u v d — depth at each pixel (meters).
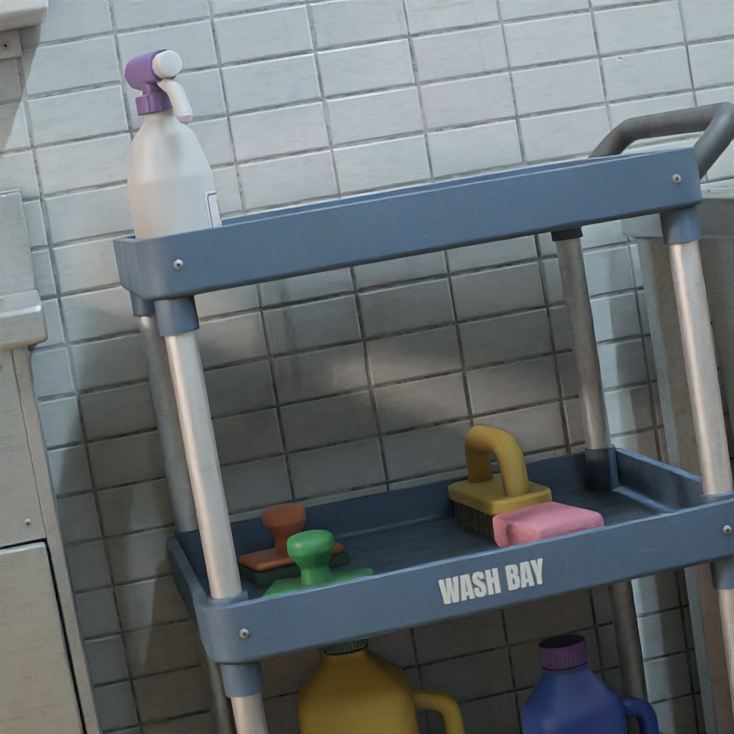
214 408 1.871
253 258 1.450
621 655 1.910
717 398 1.549
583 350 1.868
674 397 1.872
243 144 1.855
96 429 1.850
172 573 1.877
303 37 1.857
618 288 1.944
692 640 1.994
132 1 1.821
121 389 1.851
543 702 1.667
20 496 1.494
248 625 1.473
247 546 1.844
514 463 1.712
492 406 1.928
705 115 1.603
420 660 1.936
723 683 1.910
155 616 1.877
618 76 1.925
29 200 1.818
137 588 1.871
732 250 1.741
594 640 1.972
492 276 1.916
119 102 1.827
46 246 1.825
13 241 1.802
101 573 1.863
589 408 1.876
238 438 1.879
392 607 1.495
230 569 1.480
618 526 1.527
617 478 1.886
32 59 1.806
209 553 1.477
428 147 1.892
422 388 1.911
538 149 1.914
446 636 1.939
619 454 1.876
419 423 1.914
